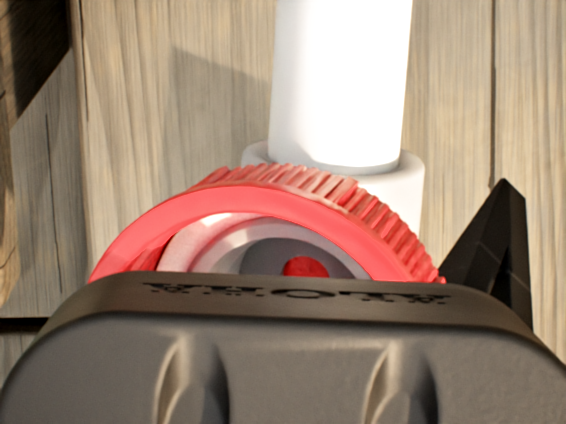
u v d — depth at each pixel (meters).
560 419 0.129
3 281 0.529
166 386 0.129
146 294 0.137
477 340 0.128
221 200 0.262
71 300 0.144
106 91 0.630
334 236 0.259
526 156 0.631
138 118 0.633
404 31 0.297
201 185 0.269
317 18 0.290
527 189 0.635
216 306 0.132
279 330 0.128
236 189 0.261
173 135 0.634
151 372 0.128
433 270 0.276
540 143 0.629
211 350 0.128
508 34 0.617
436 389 0.129
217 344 0.128
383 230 0.267
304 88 0.294
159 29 0.621
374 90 0.294
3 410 0.128
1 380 0.853
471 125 0.628
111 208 0.644
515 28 0.616
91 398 0.128
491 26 0.616
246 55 0.623
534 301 0.650
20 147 0.813
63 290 0.836
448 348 0.128
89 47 0.625
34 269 0.833
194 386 0.130
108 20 0.621
